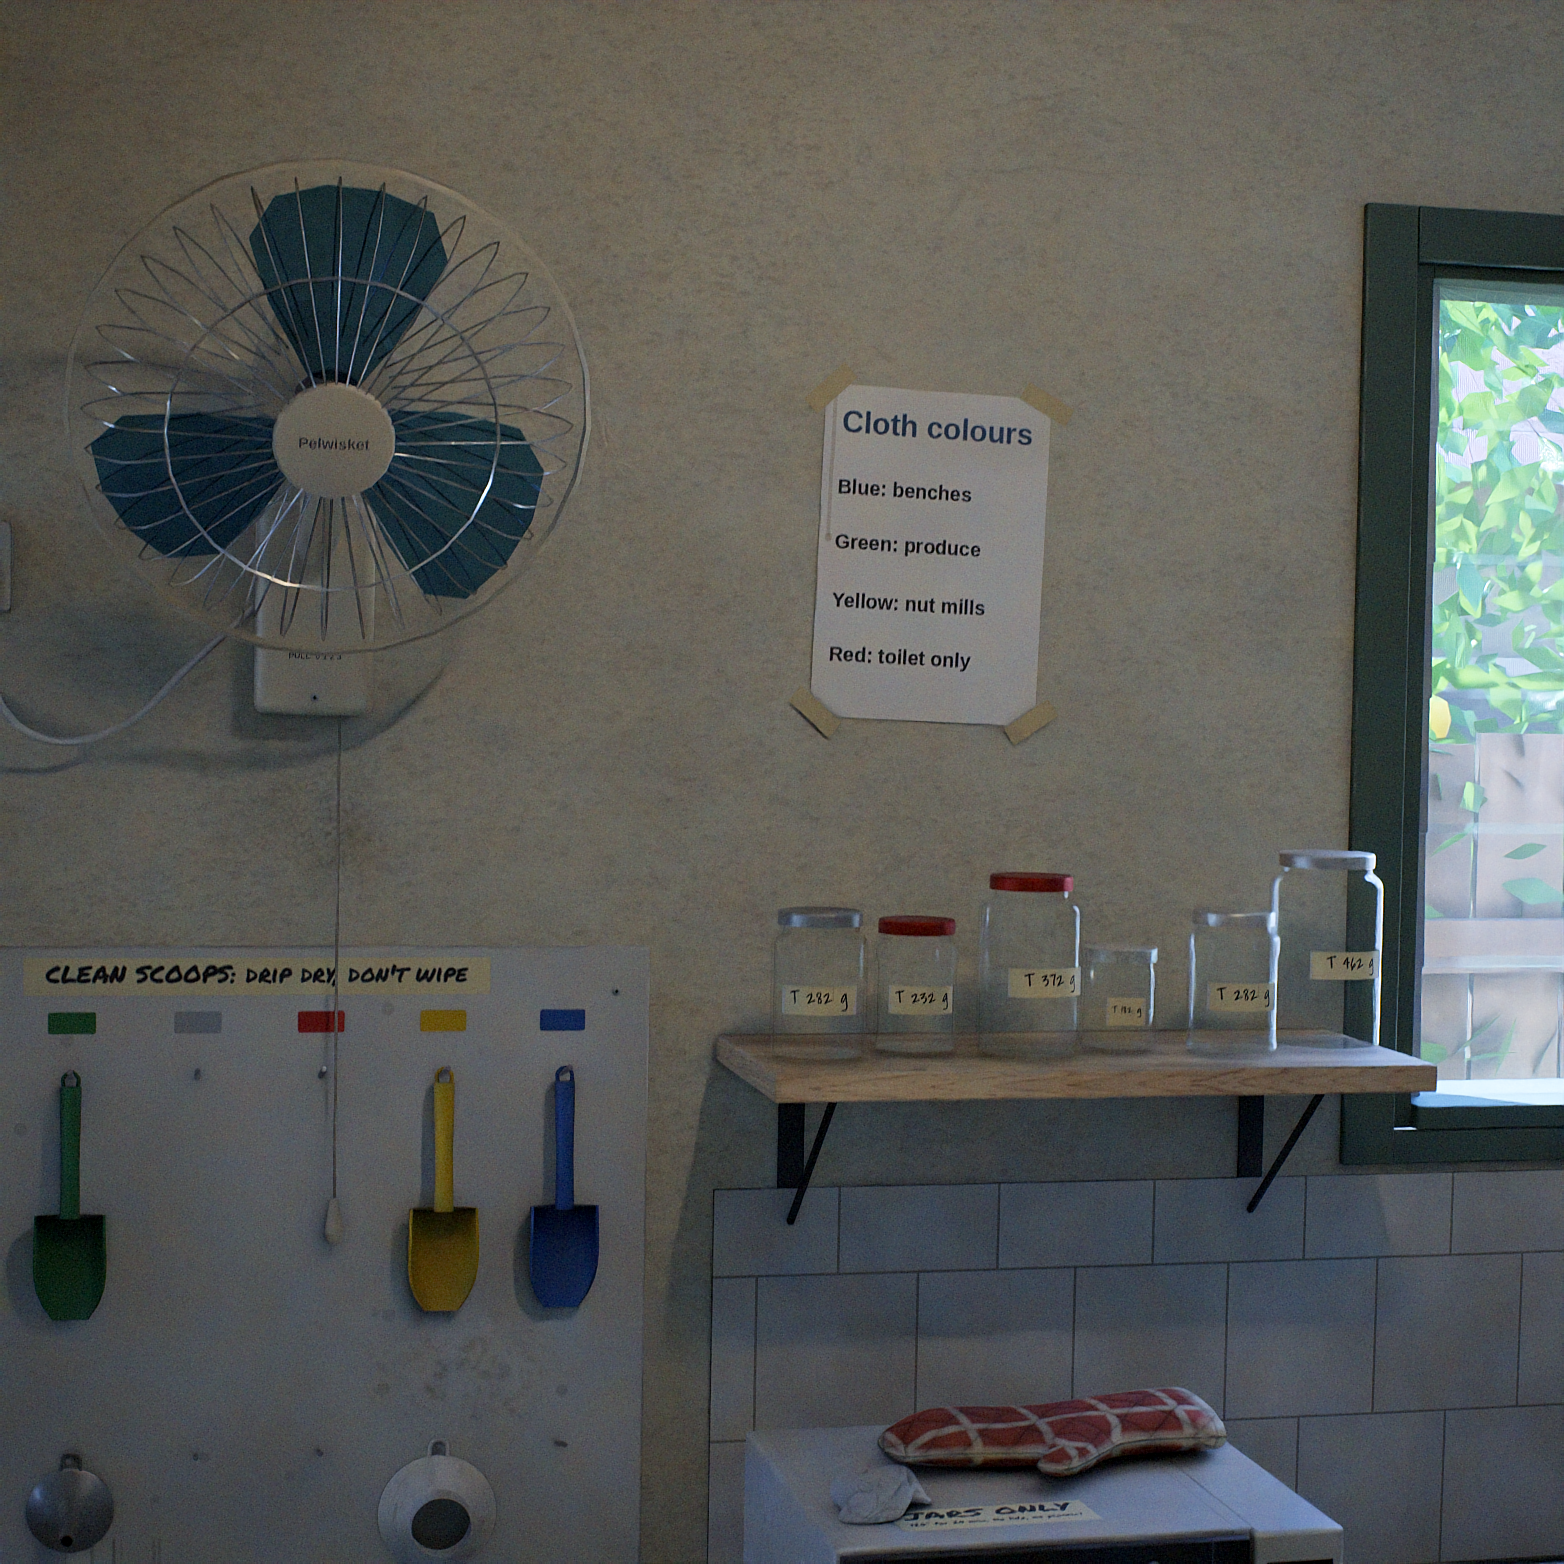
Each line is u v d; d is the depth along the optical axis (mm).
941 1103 2565
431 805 2454
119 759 2396
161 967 2397
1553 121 2650
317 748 2431
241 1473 2432
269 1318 2431
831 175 2504
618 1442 2502
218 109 2388
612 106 2460
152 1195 2405
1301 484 2612
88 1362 2400
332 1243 2418
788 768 2521
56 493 2375
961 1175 2573
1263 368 2599
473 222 2439
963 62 2525
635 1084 2490
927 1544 2086
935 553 2538
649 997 2503
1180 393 2583
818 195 2503
